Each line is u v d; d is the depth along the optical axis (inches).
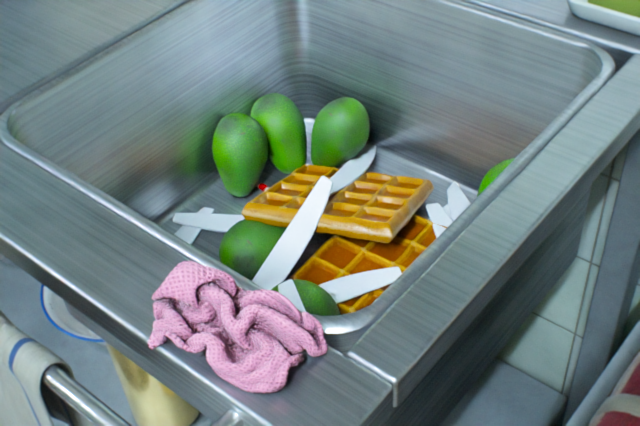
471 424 47.54
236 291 21.67
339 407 19.51
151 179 36.56
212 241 37.03
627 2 30.00
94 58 31.69
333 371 20.27
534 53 31.77
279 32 39.27
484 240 23.17
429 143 38.43
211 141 38.68
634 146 35.20
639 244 38.10
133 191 35.99
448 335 21.46
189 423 48.11
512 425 47.32
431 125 37.67
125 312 22.10
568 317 47.60
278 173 40.15
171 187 37.81
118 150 34.32
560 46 30.84
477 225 23.62
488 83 34.10
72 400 20.71
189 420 47.96
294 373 20.30
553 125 26.86
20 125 29.98
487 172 34.94
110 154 34.06
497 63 33.21
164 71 34.54
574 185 24.80
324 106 41.92
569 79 31.41
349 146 37.88
